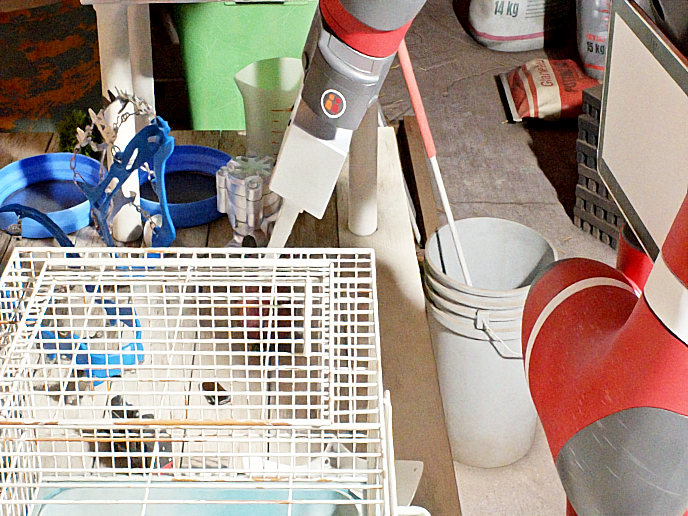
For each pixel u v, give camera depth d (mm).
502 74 4382
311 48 1019
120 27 1473
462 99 4303
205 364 1345
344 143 1038
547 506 2467
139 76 1752
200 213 1607
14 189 1693
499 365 2460
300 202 1065
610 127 1178
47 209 1645
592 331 1011
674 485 925
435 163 2455
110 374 1241
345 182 1733
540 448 2627
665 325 905
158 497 1023
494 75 4502
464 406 2520
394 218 1640
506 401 2501
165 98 4066
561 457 989
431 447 1220
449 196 3654
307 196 1060
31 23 1889
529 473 2555
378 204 1675
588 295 1050
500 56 4673
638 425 917
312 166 1042
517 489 2511
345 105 993
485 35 4712
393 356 1358
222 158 1735
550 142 3992
